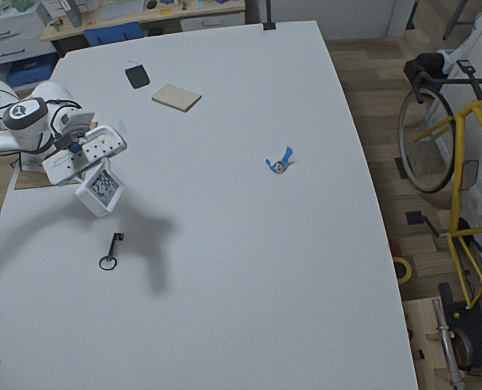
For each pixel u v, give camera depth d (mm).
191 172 1109
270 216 1004
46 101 699
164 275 938
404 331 797
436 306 1093
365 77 2457
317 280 894
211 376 786
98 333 862
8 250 1018
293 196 1031
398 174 2002
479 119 1180
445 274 1660
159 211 1046
